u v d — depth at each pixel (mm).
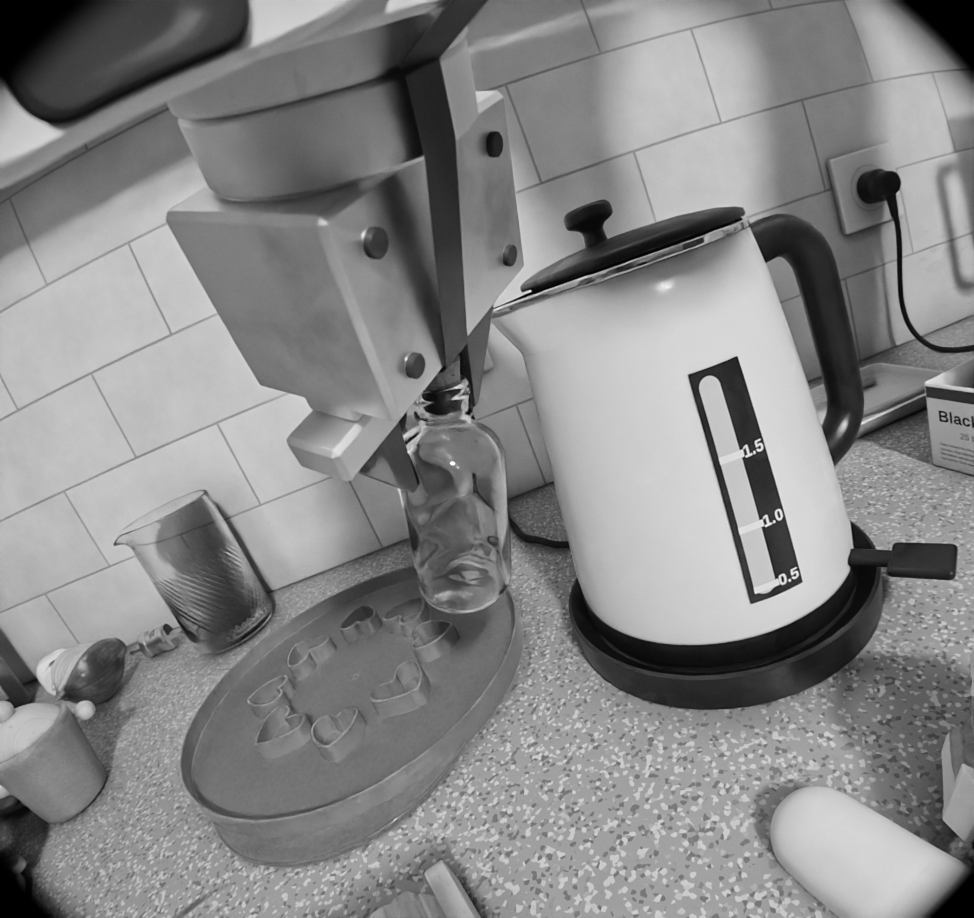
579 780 250
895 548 252
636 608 270
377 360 113
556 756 268
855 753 207
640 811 223
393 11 70
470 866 227
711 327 219
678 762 239
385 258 107
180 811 320
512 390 580
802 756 217
